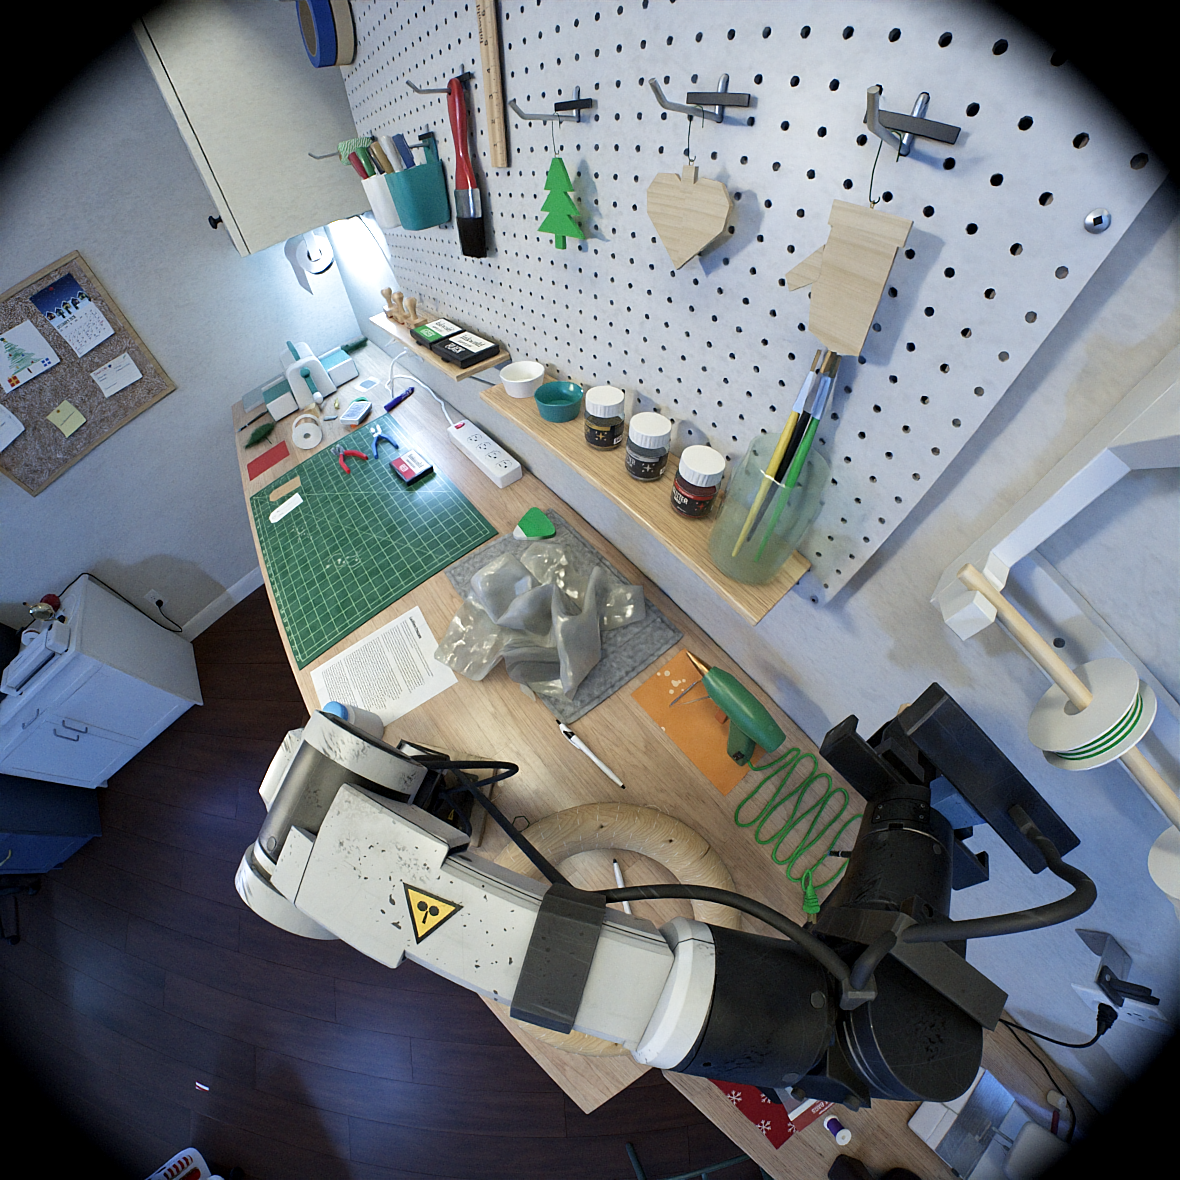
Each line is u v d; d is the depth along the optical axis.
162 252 0.647
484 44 0.184
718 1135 0.689
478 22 0.168
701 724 0.574
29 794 0.847
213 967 0.909
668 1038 0.082
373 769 0.145
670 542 0.365
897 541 0.284
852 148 0.119
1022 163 0.072
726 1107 0.374
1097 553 0.144
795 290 0.208
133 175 0.461
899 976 0.084
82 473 0.844
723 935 0.112
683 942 0.108
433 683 0.612
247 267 0.860
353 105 0.363
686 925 0.116
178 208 0.595
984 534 0.208
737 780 0.530
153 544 1.223
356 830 0.120
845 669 0.422
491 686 0.610
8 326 0.449
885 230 0.127
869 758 0.190
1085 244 0.073
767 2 0.085
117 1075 0.593
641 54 0.142
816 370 0.239
